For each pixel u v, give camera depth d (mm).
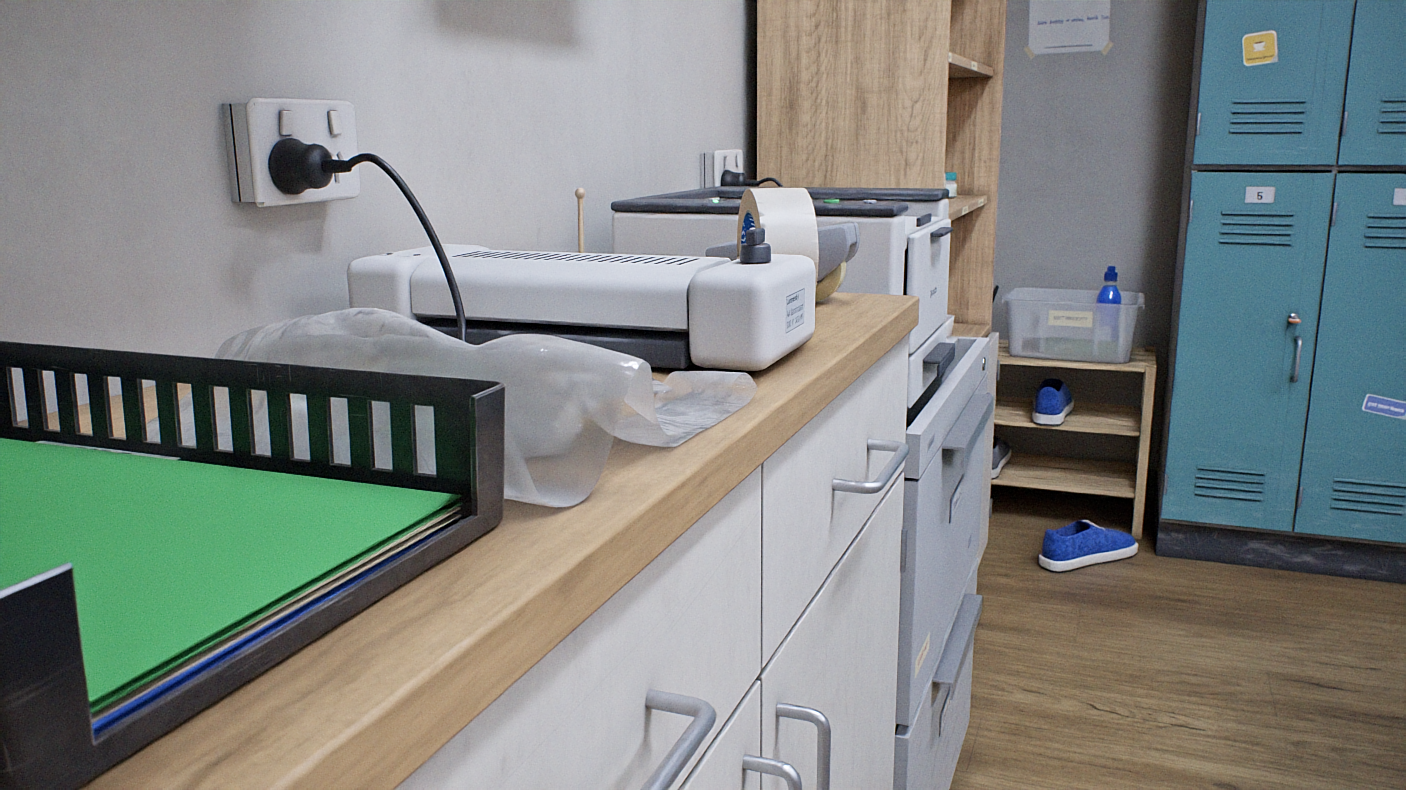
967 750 1969
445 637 393
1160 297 3119
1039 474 3119
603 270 836
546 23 1283
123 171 762
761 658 764
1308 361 2589
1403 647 2332
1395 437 2557
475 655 394
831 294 1132
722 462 627
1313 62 2453
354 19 973
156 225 792
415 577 446
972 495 1745
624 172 1508
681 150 1689
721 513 659
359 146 992
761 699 771
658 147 1608
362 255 1008
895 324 1065
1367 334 2532
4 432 615
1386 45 2396
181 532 453
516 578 444
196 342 834
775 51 1877
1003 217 3225
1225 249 2600
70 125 721
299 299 935
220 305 854
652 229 1327
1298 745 1969
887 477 926
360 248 1004
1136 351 3080
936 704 1538
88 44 729
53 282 718
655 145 1598
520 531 496
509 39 1211
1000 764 1924
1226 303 2625
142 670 336
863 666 1091
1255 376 2637
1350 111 2448
